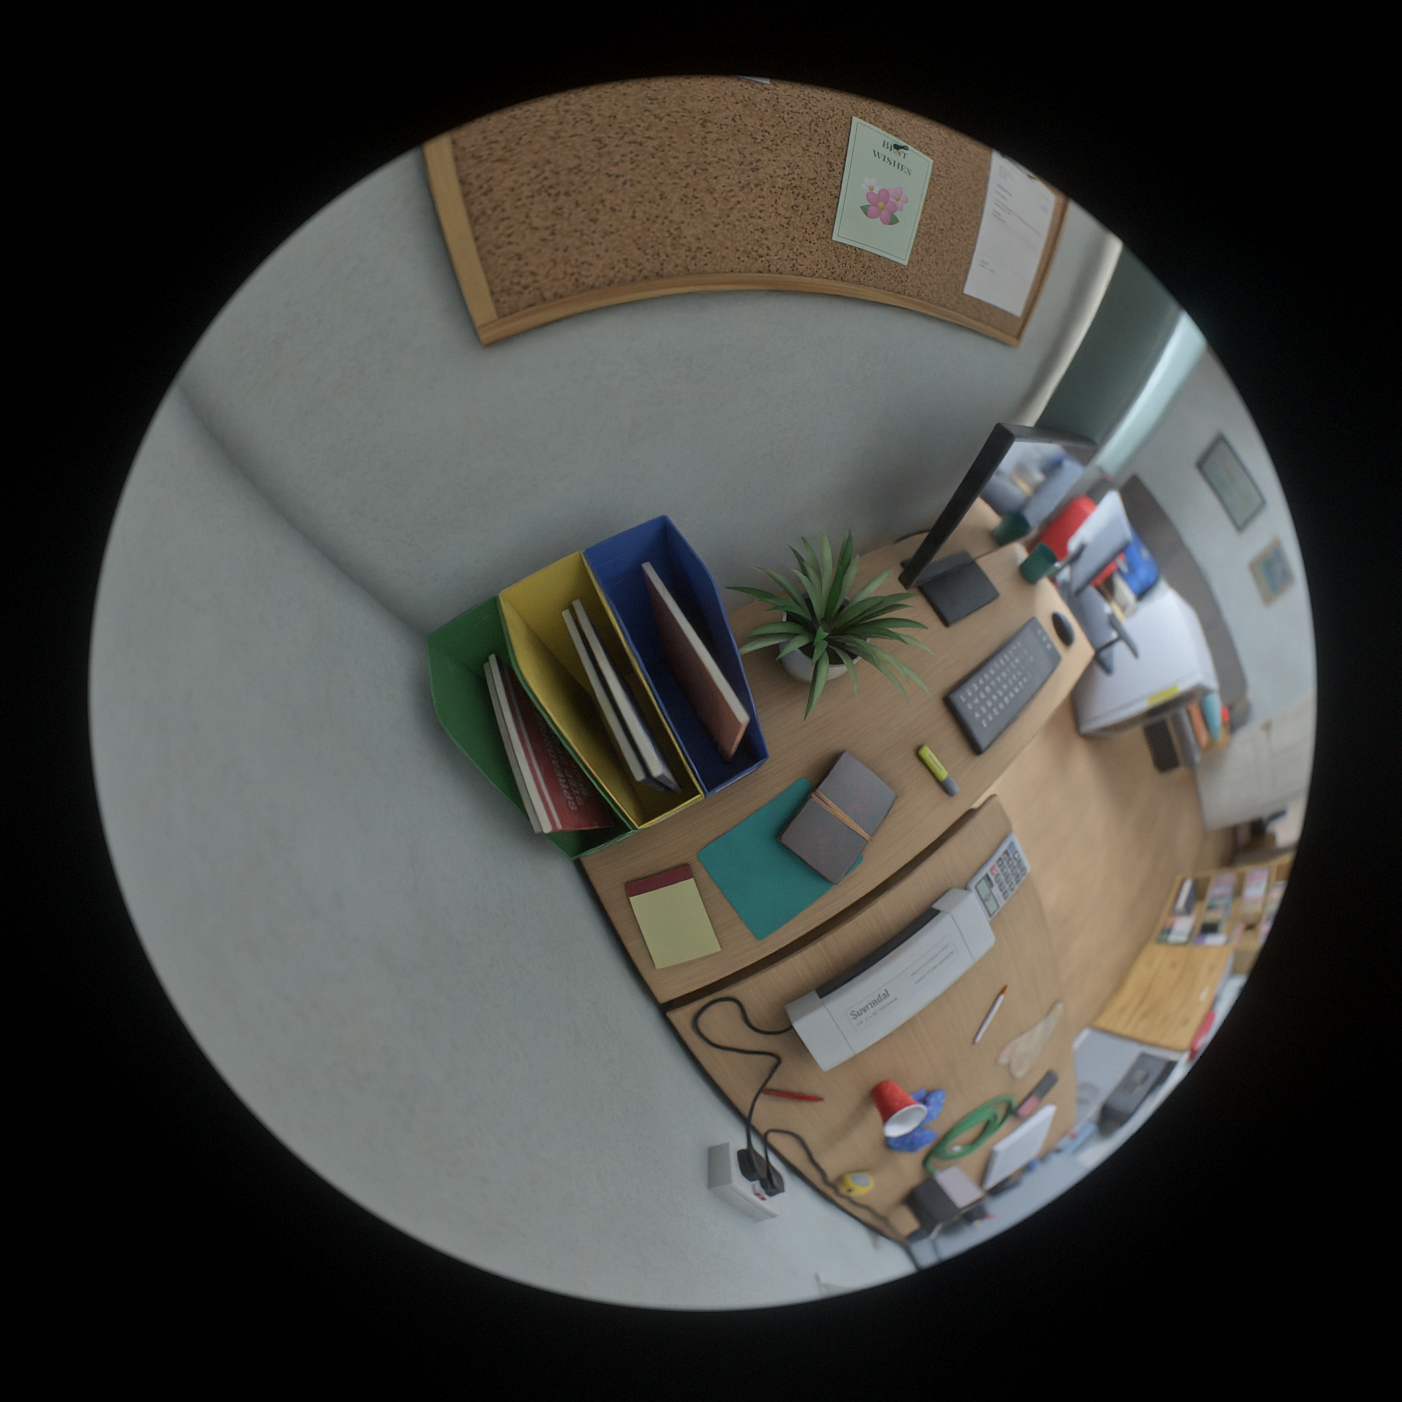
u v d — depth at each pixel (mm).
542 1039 205
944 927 396
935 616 650
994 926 436
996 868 460
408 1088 69
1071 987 783
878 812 505
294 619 157
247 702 99
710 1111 311
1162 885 828
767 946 461
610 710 322
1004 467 282
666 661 592
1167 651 665
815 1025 357
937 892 472
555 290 136
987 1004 376
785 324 236
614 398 258
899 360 307
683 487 403
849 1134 294
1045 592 686
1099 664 933
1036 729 561
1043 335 238
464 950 204
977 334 261
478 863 295
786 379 305
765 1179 169
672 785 395
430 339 124
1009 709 557
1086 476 1164
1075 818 1123
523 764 305
